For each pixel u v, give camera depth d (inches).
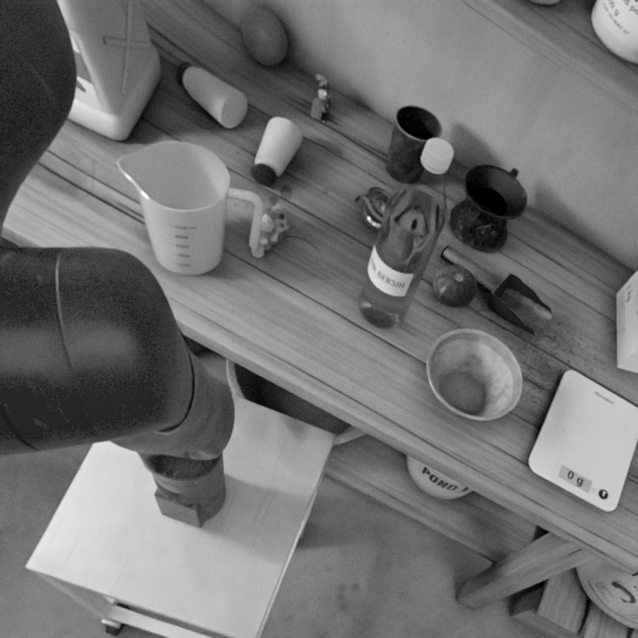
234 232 38.55
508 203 43.48
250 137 41.34
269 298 37.84
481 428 39.92
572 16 30.99
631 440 42.86
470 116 43.63
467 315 42.55
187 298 36.03
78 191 35.88
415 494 59.39
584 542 40.01
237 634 35.21
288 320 37.79
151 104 39.56
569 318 45.57
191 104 40.62
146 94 38.67
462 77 41.32
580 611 62.88
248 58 43.61
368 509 66.87
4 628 52.16
